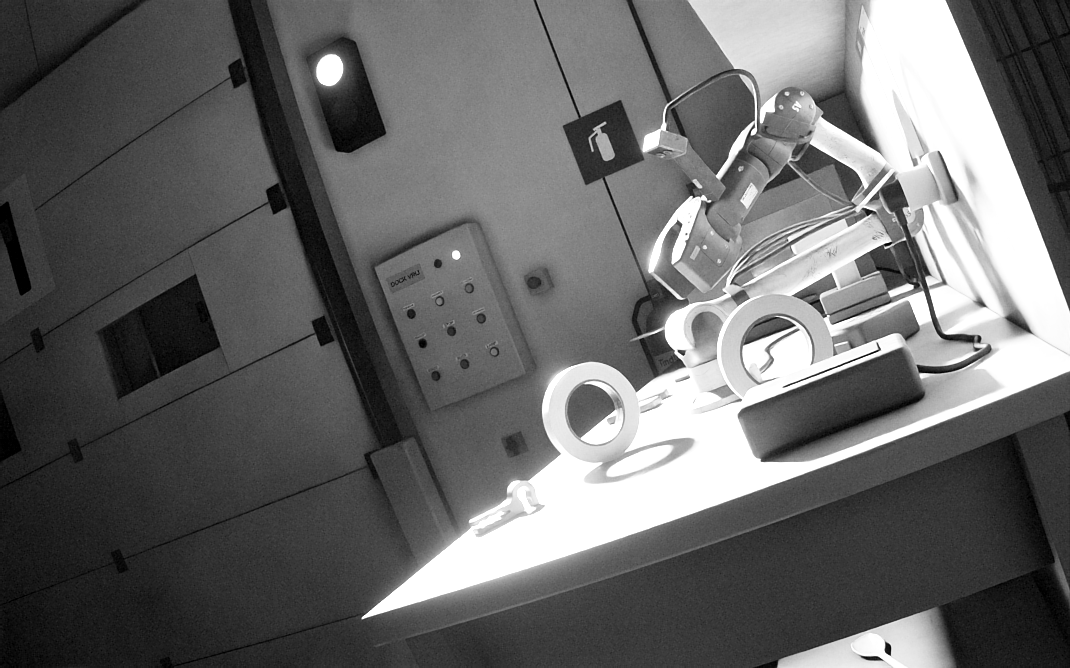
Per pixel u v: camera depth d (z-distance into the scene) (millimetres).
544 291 2727
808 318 958
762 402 754
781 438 752
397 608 711
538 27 2684
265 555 2847
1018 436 650
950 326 1057
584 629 760
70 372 2909
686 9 2629
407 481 2631
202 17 2738
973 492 713
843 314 1597
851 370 743
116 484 2915
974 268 1073
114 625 2975
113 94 2803
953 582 720
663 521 680
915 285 1602
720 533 671
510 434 2785
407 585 785
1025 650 1411
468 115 2729
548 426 1040
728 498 674
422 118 2747
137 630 2960
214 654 2916
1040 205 628
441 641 717
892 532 723
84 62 2813
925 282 1007
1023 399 638
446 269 2661
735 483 713
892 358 737
